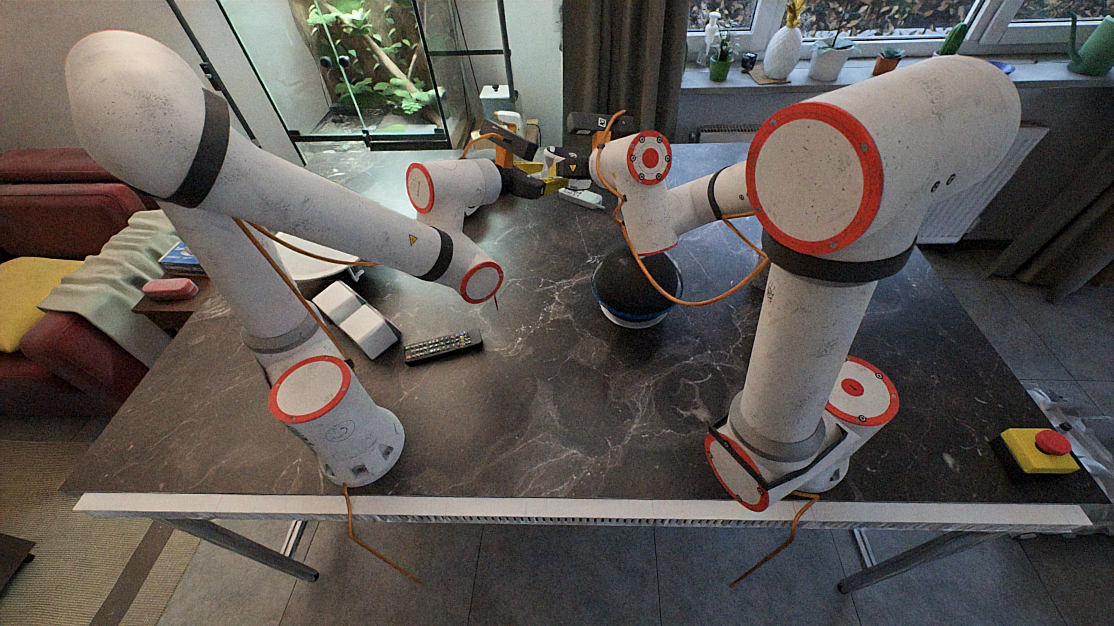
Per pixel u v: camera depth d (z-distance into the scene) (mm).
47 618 1437
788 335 439
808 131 319
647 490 748
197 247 559
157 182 396
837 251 351
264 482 784
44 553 1567
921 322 959
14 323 1578
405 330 1003
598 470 774
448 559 1509
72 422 1921
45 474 1763
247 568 1516
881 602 1380
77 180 1849
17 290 1653
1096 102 1813
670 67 1525
